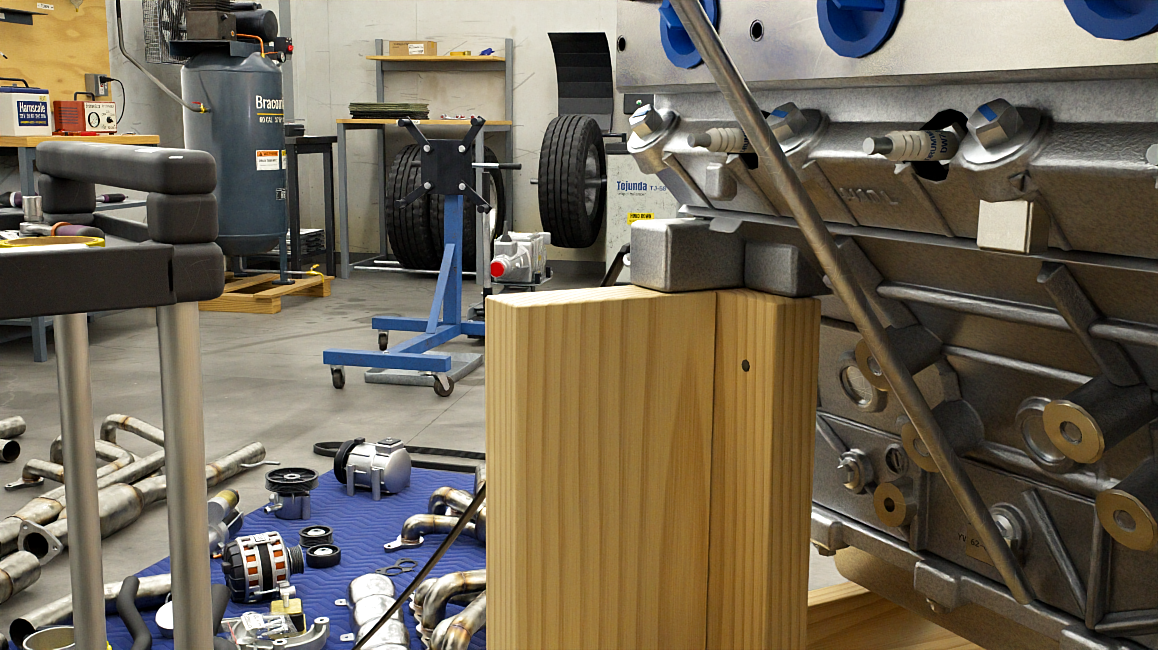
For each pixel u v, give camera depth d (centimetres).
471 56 721.5
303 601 240.7
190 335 112.7
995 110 39.8
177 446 113.9
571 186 669.2
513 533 57.0
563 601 58.6
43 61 528.2
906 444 57.6
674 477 60.7
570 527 58.1
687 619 62.7
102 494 277.8
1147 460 48.5
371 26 766.8
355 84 776.1
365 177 785.7
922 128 44.5
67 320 142.7
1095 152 37.3
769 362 57.0
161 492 298.2
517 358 55.2
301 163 782.9
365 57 771.3
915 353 54.1
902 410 61.3
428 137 770.8
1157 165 32.2
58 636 210.9
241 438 364.0
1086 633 52.4
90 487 147.2
